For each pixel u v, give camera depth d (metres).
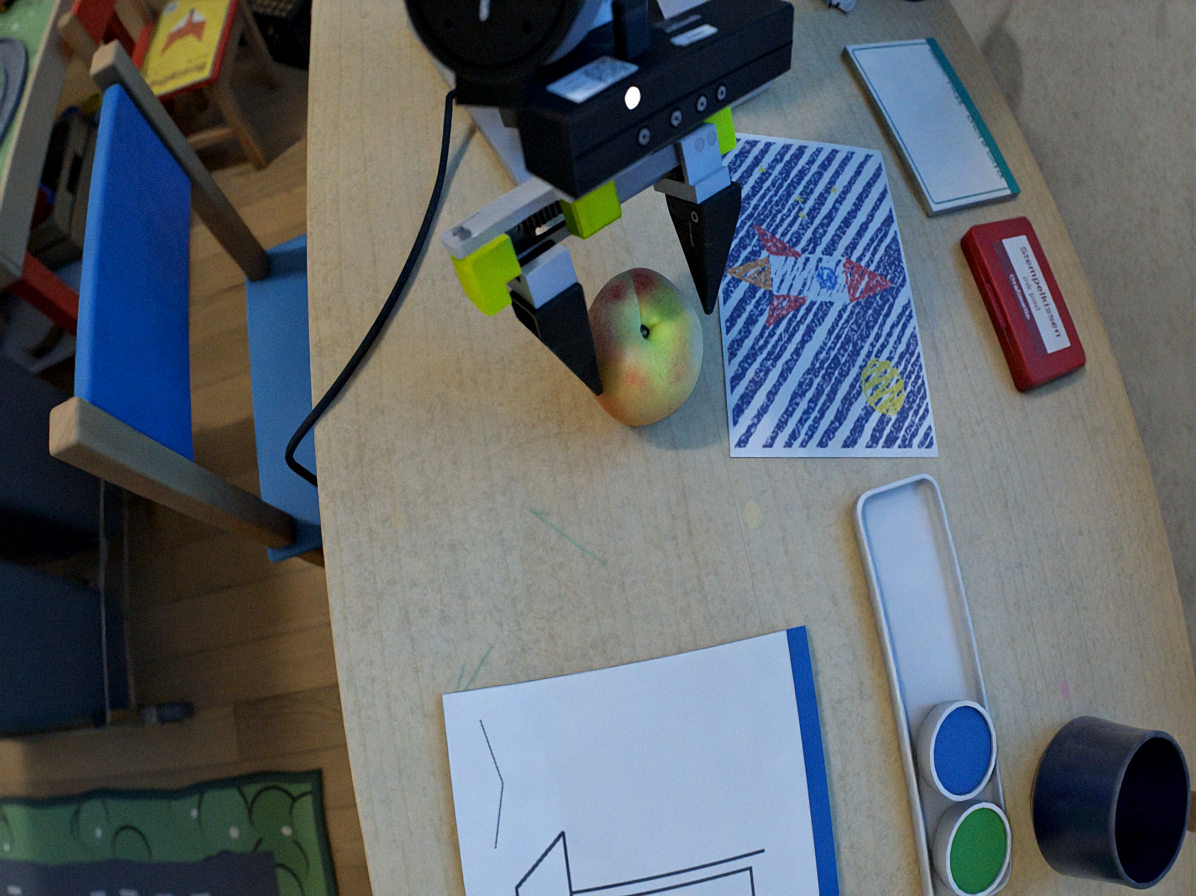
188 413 0.461
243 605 1.032
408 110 0.406
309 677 1.005
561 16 0.154
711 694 0.310
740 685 0.311
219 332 1.157
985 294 0.368
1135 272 0.439
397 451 0.348
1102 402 0.358
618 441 0.350
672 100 0.187
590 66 0.183
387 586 0.331
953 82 0.412
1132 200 0.423
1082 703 0.311
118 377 0.365
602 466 0.346
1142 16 0.350
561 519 0.340
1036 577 0.331
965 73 0.427
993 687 0.316
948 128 0.400
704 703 0.309
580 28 0.193
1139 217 0.419
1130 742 0.238
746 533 0.338
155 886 0.900
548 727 0.306
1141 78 0.373
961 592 0.318
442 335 0.365
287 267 0.704
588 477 0.345
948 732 0.292
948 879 0.271
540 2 0.152
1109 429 0.354
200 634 1.018
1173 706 0.307
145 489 0.392
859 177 0.394
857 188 0.392
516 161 0.382
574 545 0.336
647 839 0.293
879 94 0.405
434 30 0.159
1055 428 0.353
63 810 0.919
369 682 0.319
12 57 0.773
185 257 0.495
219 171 1.255
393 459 0.347
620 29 0.174
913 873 0.293
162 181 0.463
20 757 0.944
